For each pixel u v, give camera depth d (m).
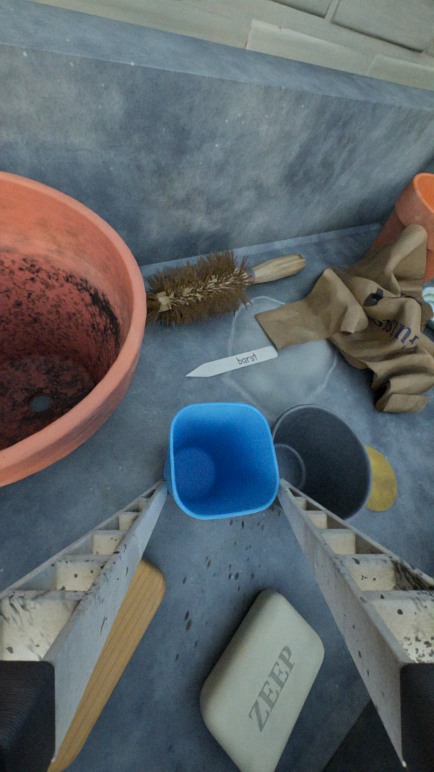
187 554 0.216
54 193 0.144
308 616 0.221
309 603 0.225
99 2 0.197
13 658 0.070
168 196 0.263
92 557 0.088
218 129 0.235
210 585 0.211
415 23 0.324
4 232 0.163
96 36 0.175
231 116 0.232
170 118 0.210
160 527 0.218
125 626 0.162
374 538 0.265
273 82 0.230
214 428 0.208
